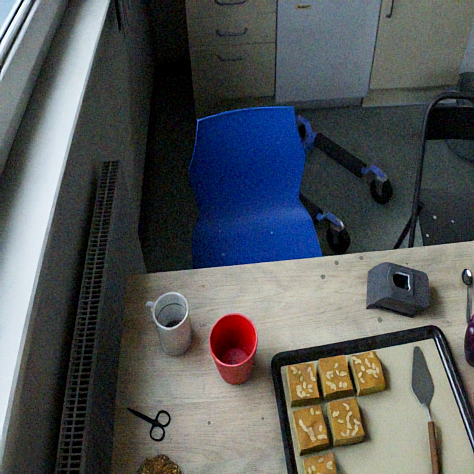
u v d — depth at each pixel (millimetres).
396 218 2267
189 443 901
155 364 1006
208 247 1582
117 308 1347
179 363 1006
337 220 2060
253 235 1626
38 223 774
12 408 585
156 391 969
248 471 866
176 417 934
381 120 2733
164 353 1022
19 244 747
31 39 975
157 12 2855
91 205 1438
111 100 1776
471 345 937
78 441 960
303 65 2532
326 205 2334
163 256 2177
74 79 1041
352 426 878
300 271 1142
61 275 1134
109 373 1197
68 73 1059
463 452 859
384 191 2276
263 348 1022
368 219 2269
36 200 808
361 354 969
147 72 2731
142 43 2586
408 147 2581
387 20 2390
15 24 924
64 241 1171
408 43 2484
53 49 1134
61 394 1071
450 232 1593
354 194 2374
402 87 2742
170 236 2248
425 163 2499
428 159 2518
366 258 1158
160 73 3120
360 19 2377
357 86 2642
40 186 829
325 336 1033
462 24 2422
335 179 2444
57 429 1025
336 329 1043
